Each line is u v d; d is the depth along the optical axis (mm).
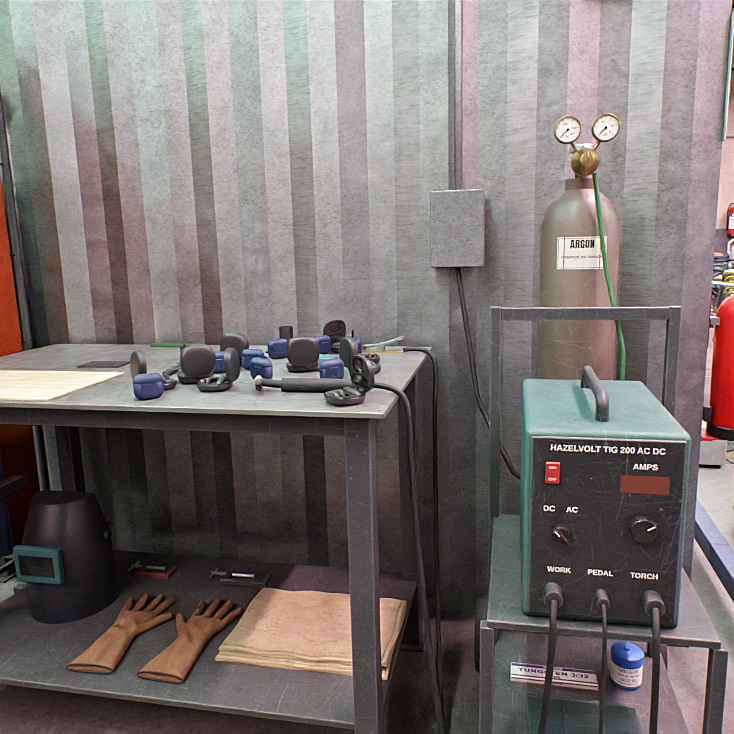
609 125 1439
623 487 1082
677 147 1668
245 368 1569
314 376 1482
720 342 1761
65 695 1772
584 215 1493
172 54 1914
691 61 1626
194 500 2180
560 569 1131
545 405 1256
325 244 1901
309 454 2056
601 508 1096
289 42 1834
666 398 1461
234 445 2083
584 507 1102
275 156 1909
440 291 1859
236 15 1838
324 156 1854
